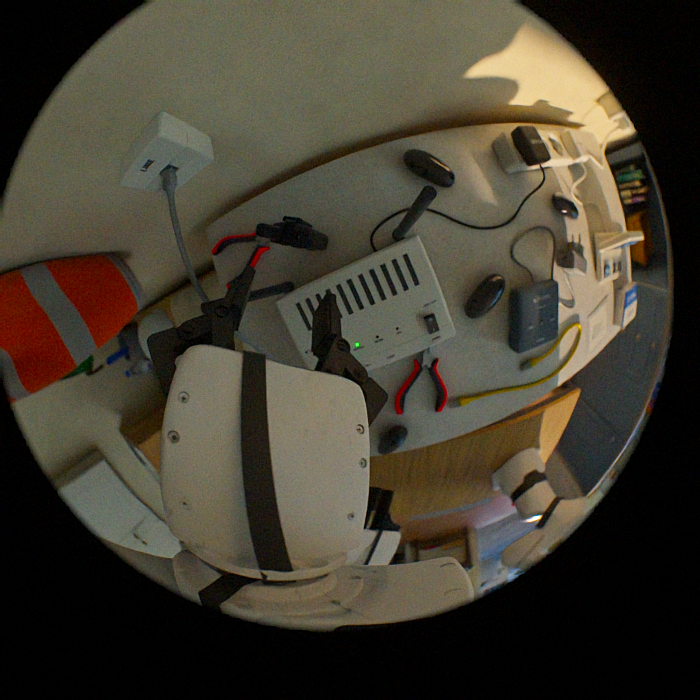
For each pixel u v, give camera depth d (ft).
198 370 0.256
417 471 1.270
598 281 0.573
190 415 0.204
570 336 0.704
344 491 0.208
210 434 0.198
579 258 0.546
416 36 0.261
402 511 1.388
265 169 0.898
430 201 0.356
